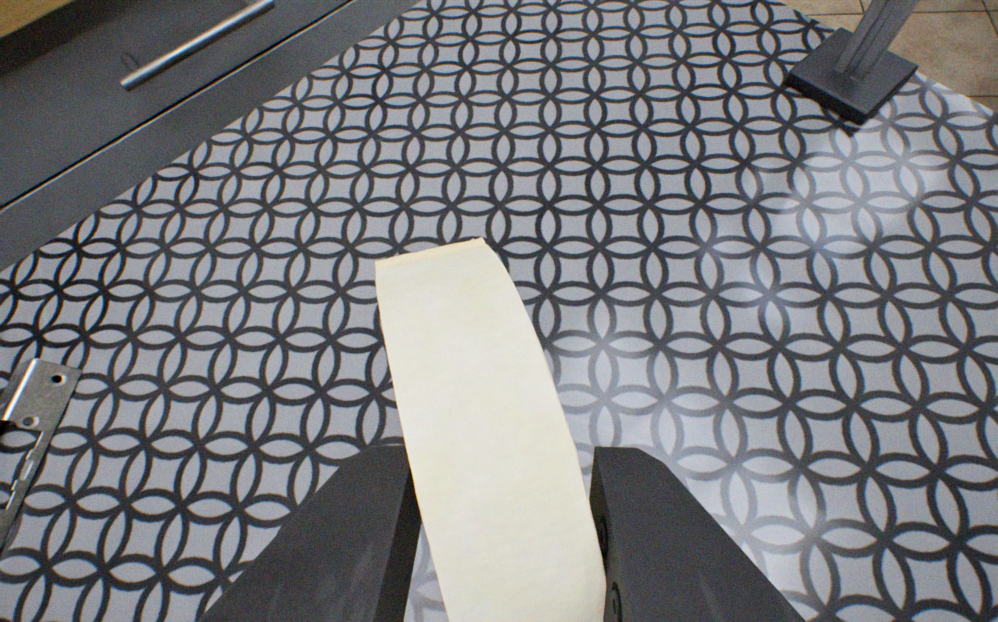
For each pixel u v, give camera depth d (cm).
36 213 54.7
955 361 27.8
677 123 36.2
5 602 26.5
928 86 35.8
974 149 33.3
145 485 28.5
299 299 32.6
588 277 31.7
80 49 47.8
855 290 30.0
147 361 31.7
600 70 38.9
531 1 42.7
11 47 44.6
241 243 34.8
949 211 31.6
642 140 35.8
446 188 35.4
